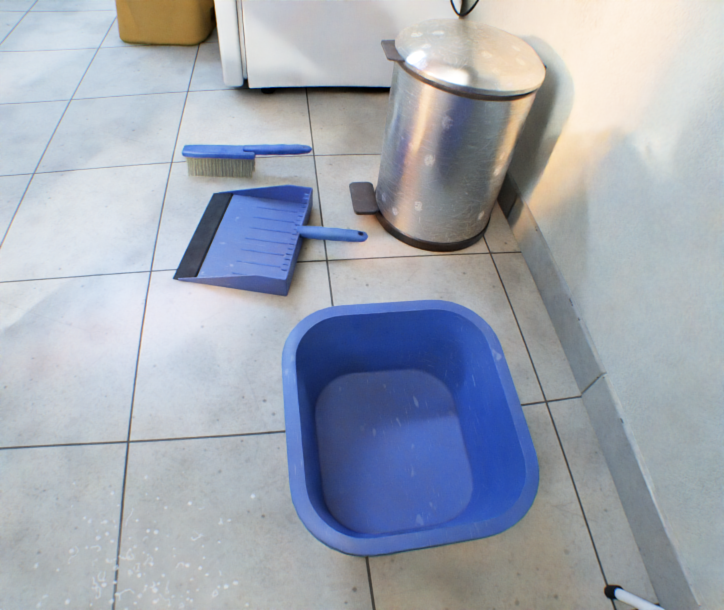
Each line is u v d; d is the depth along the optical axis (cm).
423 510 63.3
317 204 98.1
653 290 59.4
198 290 82.5
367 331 68.3
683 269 53.8
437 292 86.9
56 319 76.2
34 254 84.2
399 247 92.8
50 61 129.1
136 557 56.3
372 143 112.8
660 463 58.9
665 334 57.6
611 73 62.8
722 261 47.9
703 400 51.5
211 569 56.5
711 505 50.4
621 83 61.1
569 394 76.4
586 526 63.4
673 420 56.5
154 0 125.7
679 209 53.5
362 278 87.3
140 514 59.6
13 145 103.7
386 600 56.2
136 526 58.6
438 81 65.1
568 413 74.3
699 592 51.9
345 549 47.3
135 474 62.7
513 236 97.7
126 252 86.3
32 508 58.1
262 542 59.3
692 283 52.5
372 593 56.6
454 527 49.5
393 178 84.9
